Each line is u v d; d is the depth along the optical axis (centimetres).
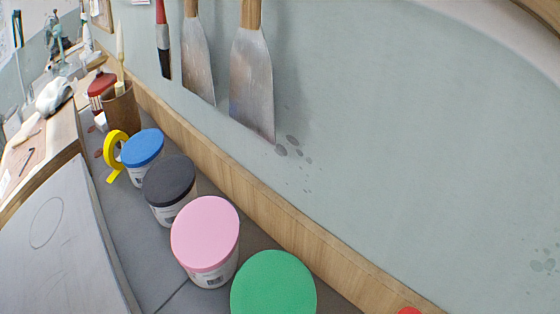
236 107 26.0
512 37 10.4
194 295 29.2
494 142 13.8
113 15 66.0
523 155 12.2
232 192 40.2
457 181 17.0
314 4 19.8
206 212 32.0
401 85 17.6
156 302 27.3
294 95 25.5
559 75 8.2
